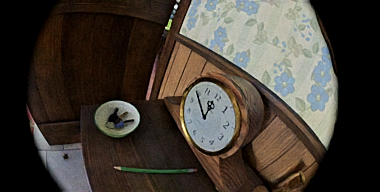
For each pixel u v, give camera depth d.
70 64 0.407
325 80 0.134
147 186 0.170
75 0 0.243
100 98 0.627
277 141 0.239
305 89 0.183
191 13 0.468
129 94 0.747
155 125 0.302
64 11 0.237
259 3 0.241
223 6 0.341
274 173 0.228
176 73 0.578
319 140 0.134
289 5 0.171
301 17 0.155
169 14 0.541
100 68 0.528
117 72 0.604
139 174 0.184
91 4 0.305
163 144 0.263
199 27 0.440
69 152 0.583
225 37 0.355
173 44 0.571
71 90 0.476
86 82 0.516
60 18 0.251
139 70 0.684
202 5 0.413
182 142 0.286
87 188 0.457
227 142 0.182
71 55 0.388
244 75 0.299
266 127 0.268
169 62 0.622
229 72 0.340
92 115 0.242
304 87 0.185
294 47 0.195
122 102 0.286
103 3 0.335
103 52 0.491
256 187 0.210
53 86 0.385
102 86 0.594
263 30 0.254
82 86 0.511
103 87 0.601
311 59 0.162
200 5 0.422
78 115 0.581
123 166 0.184
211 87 0.213
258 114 0.185
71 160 0.546
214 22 0.381
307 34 0.156
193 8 0.455
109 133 0.215
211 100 0.213
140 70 0.688
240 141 0.163
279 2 0.192
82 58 0.436
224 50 0.364
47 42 0.260
